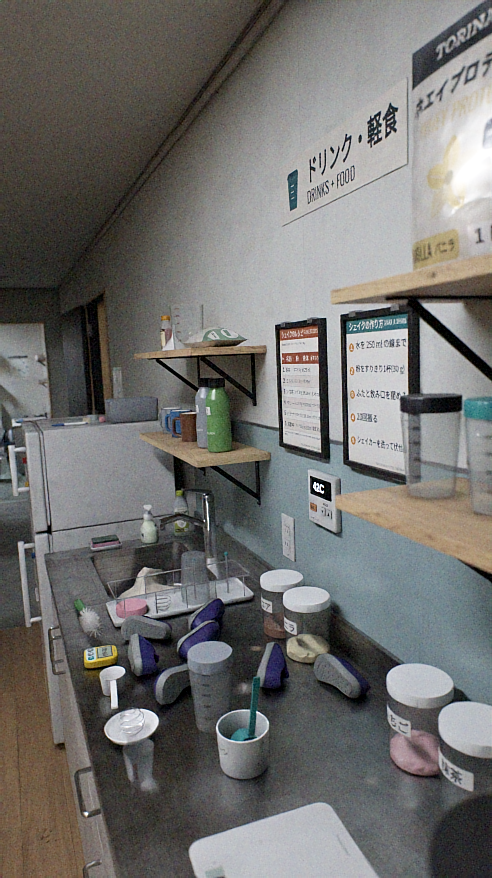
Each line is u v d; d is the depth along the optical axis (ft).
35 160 8.176
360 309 3.932
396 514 2.513
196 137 6.584
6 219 11.369
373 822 2.870
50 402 22.180
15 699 9.070
